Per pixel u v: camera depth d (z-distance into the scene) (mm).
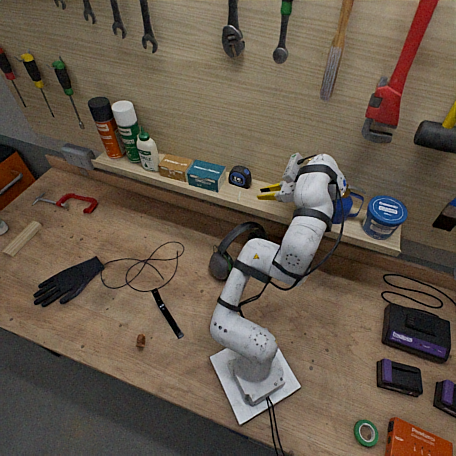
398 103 689
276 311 1081
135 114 992
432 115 723
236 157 1025
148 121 1043
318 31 678
